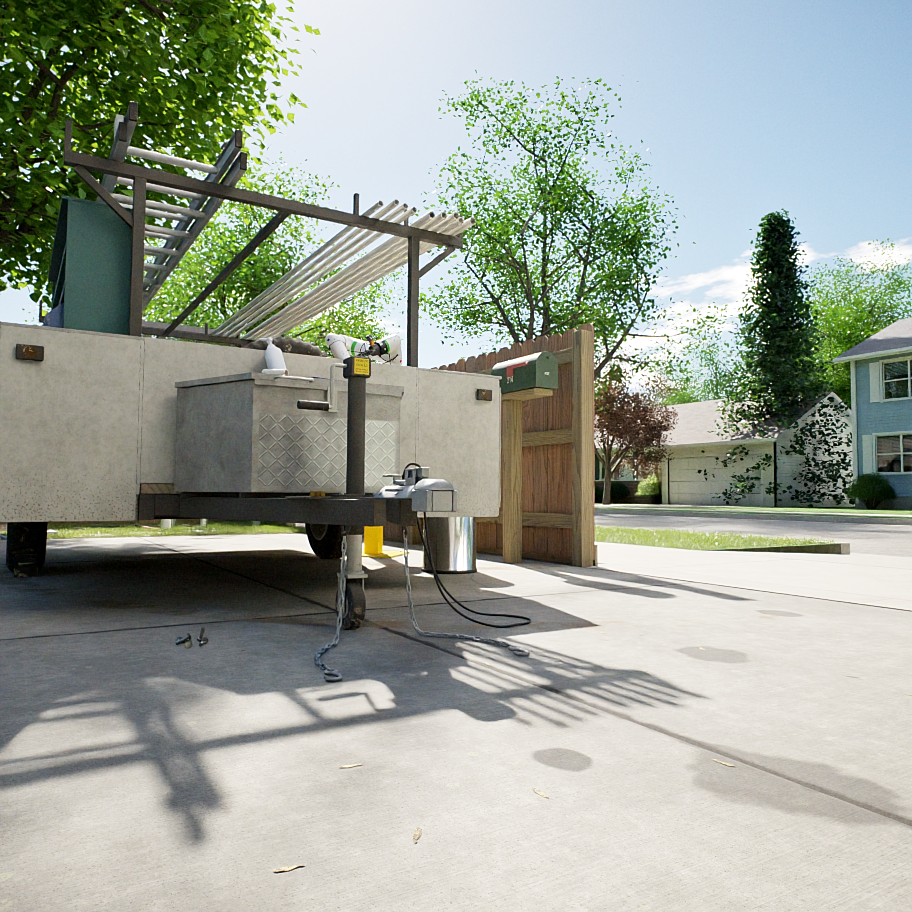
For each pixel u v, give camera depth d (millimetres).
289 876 816
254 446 2372
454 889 792
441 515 3189
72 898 768
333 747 1231
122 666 1788
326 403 2257
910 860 863
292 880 807
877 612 2720
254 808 991
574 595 3115
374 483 2589
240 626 2333
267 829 929
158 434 2596
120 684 1621
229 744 1241
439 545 3923
